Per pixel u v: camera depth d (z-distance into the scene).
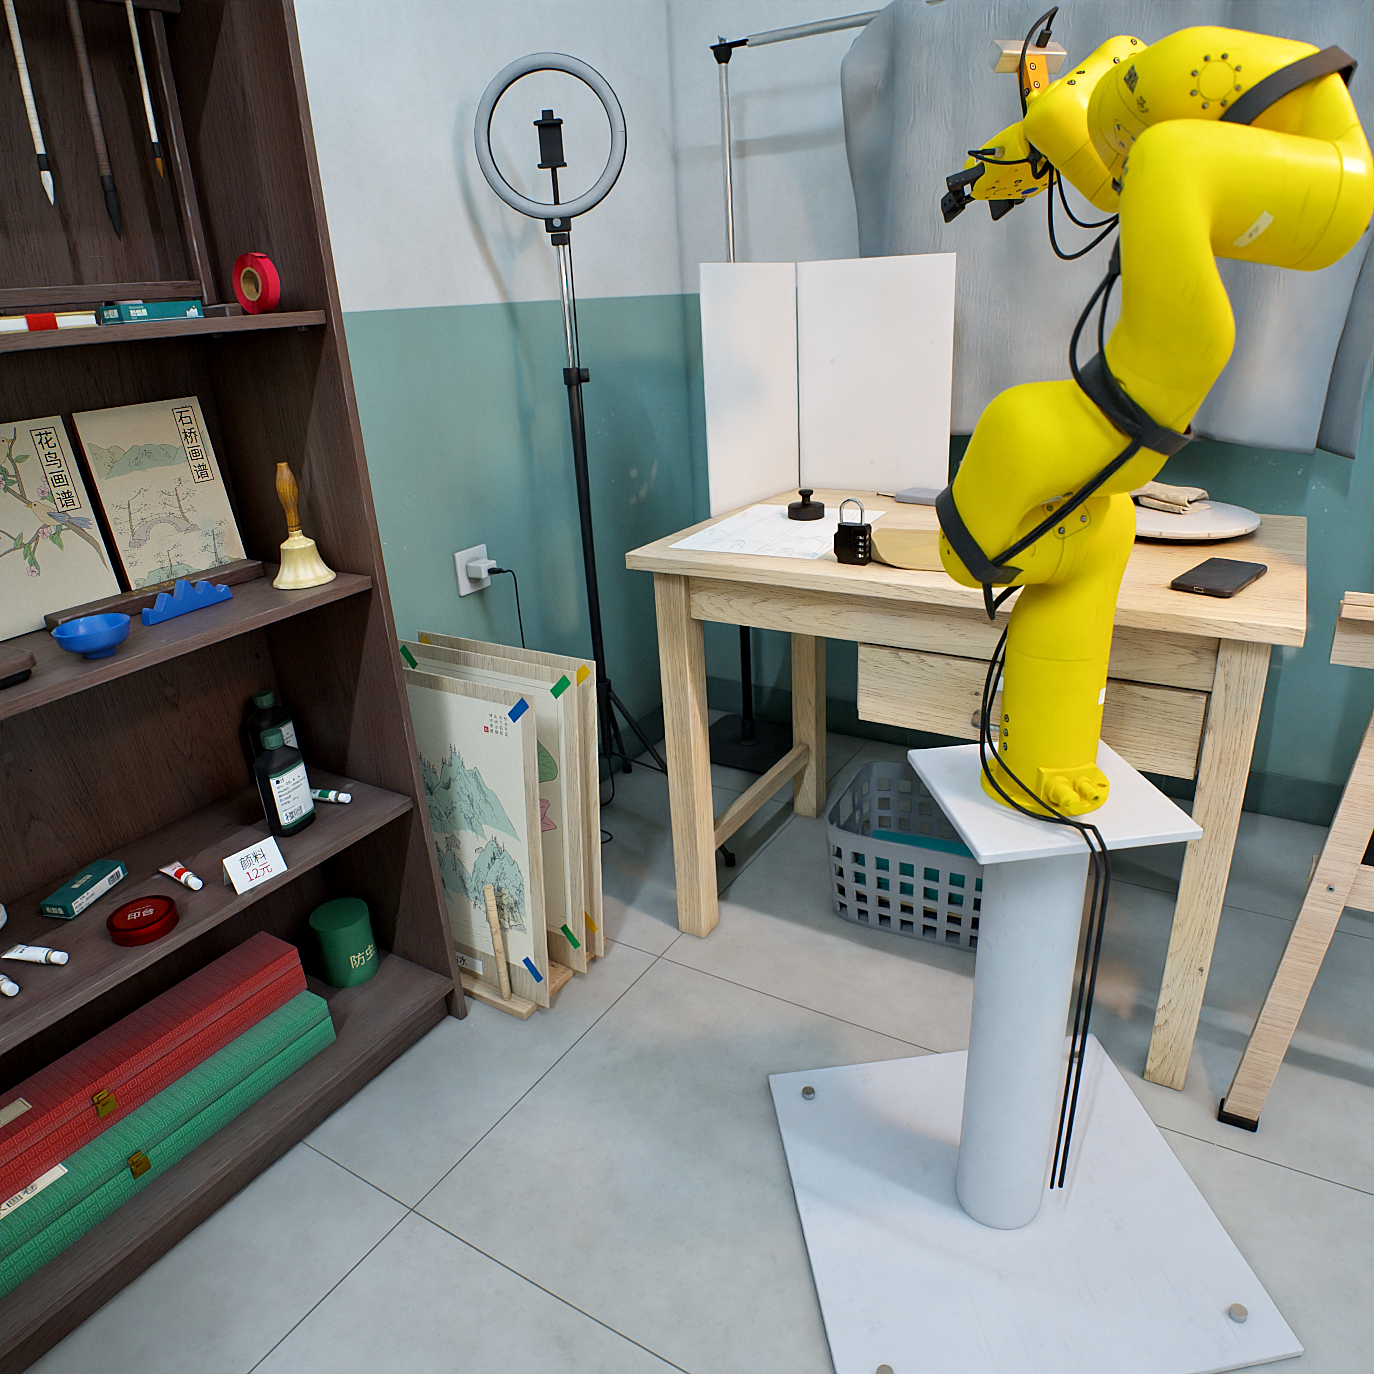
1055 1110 1.309
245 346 1.255
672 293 2.269
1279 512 1.808
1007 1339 1.016
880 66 1.739
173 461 1.273
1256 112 0.651
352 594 1.318
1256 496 1.820
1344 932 1.637
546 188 1.847
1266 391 1.514
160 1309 1.103
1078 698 0.877
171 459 1.270
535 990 1.564
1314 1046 1.397
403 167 1.552
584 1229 1.192
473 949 1.622
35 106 1.069
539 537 1.998
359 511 1.249
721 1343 1.045
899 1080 1.380
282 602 1.186
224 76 1.105
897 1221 1.164
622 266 2.090
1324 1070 1.352
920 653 1.329
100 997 1.317
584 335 2.016
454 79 1.609
